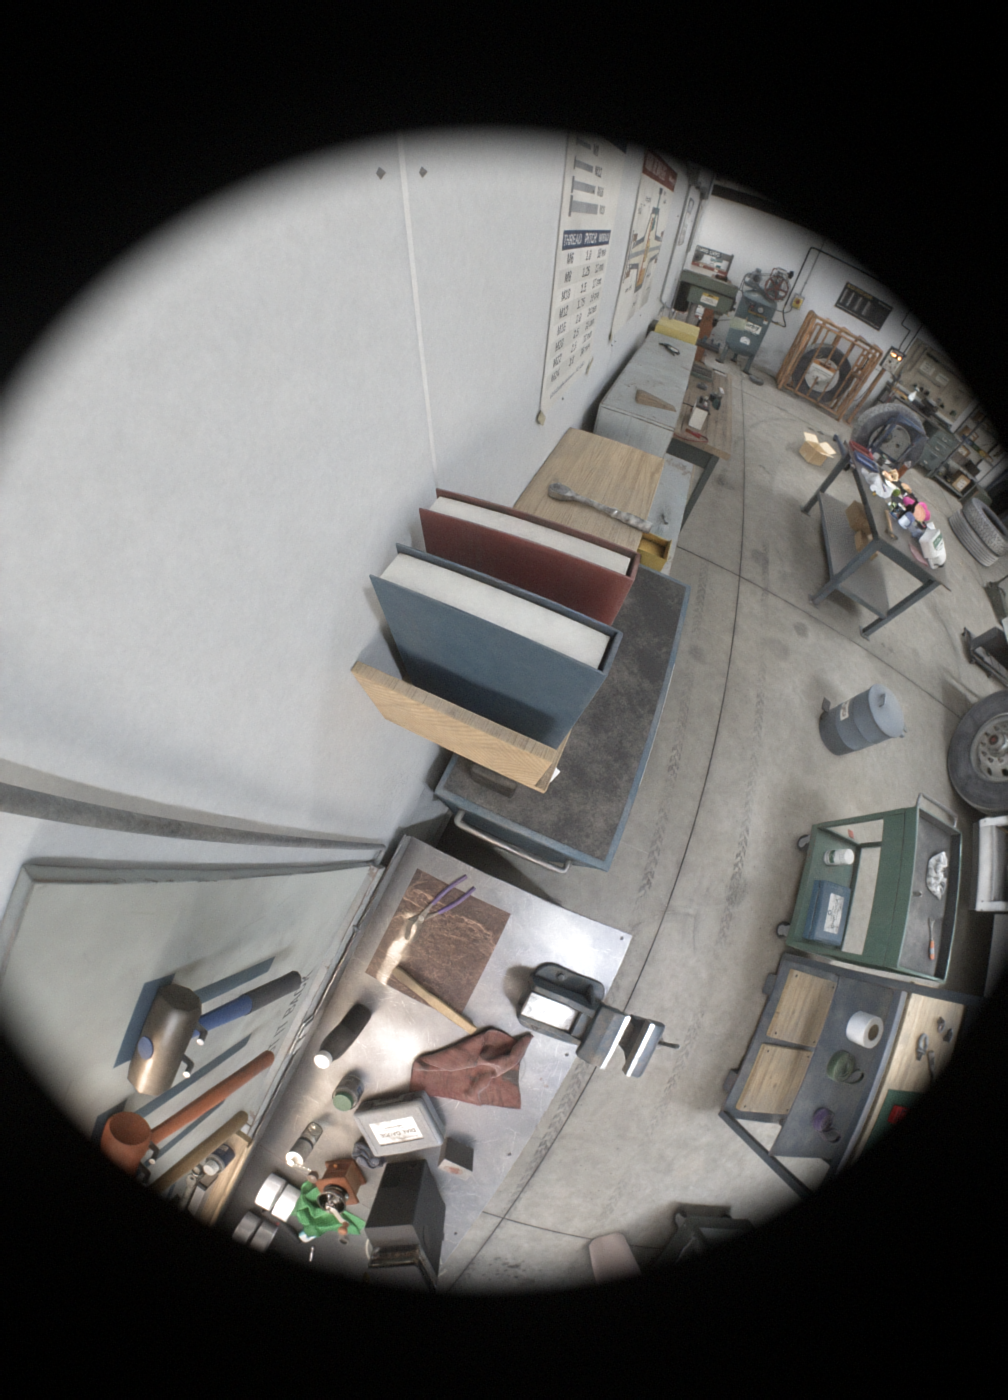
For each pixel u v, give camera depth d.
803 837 1.801
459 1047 0.813
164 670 0.215
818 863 1.649
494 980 0.909
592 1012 0.759
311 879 0.538
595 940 0.945
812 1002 1.387
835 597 2.544
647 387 1.020
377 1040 0.836
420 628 0.411
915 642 2.412
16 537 0.096
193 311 0.114
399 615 0.407
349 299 0.190
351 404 0.259
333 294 0.177
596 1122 1.326
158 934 0.243
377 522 0.383
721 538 2.715
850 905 1.514
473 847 1.887
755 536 2.754
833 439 3.738
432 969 0.918
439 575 0.366
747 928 1.684
